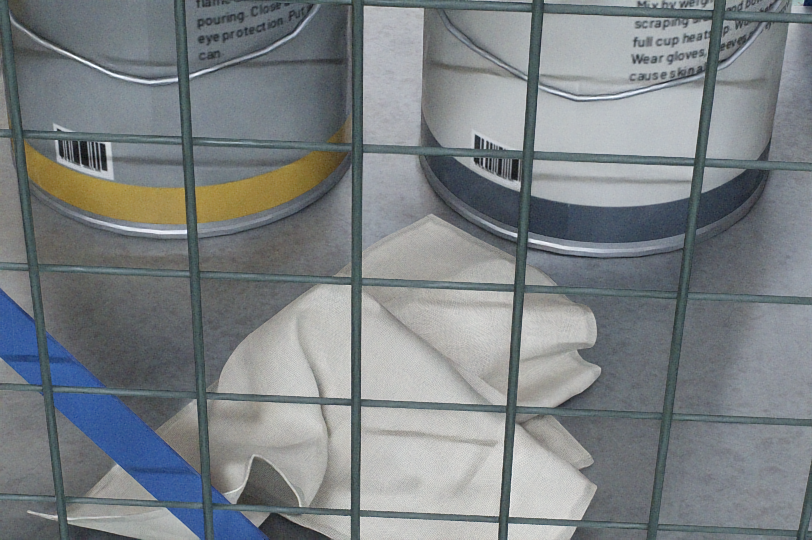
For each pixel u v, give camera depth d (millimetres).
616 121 903
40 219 965
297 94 934
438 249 950
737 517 819
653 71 888
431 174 990
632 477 836
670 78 893
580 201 931
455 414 815
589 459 842
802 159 1015
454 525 806
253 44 902
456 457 816
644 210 934
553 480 806
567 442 849
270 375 826
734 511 821
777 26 919
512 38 894
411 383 821
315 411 823
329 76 949
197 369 662
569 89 897
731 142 934
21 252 945
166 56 894
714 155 931
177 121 915
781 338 907
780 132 1033
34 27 910
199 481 753
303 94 937
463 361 856
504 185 942
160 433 849
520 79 904
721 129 924
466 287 640
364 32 1101
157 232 952
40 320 653
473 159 947
